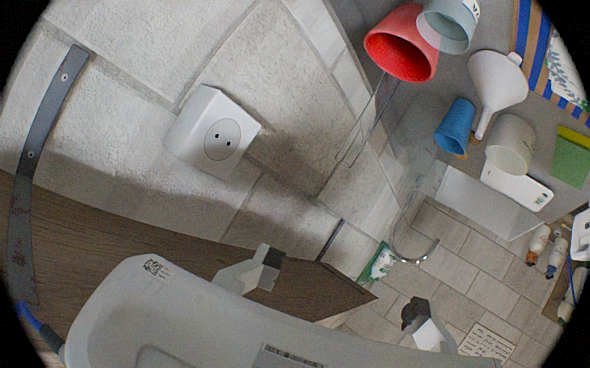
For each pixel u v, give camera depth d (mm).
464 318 1387
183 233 386
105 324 66
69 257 153
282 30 345
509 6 193
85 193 244
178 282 97
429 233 1686
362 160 718
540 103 288
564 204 423
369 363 89
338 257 933
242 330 89
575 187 313
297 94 431
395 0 333
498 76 291
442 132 451
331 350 91
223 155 320
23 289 84
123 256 217
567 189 376
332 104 512
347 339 98
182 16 238
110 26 186
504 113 391
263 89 376
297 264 619
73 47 160
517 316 1187
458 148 476
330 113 521
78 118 206
